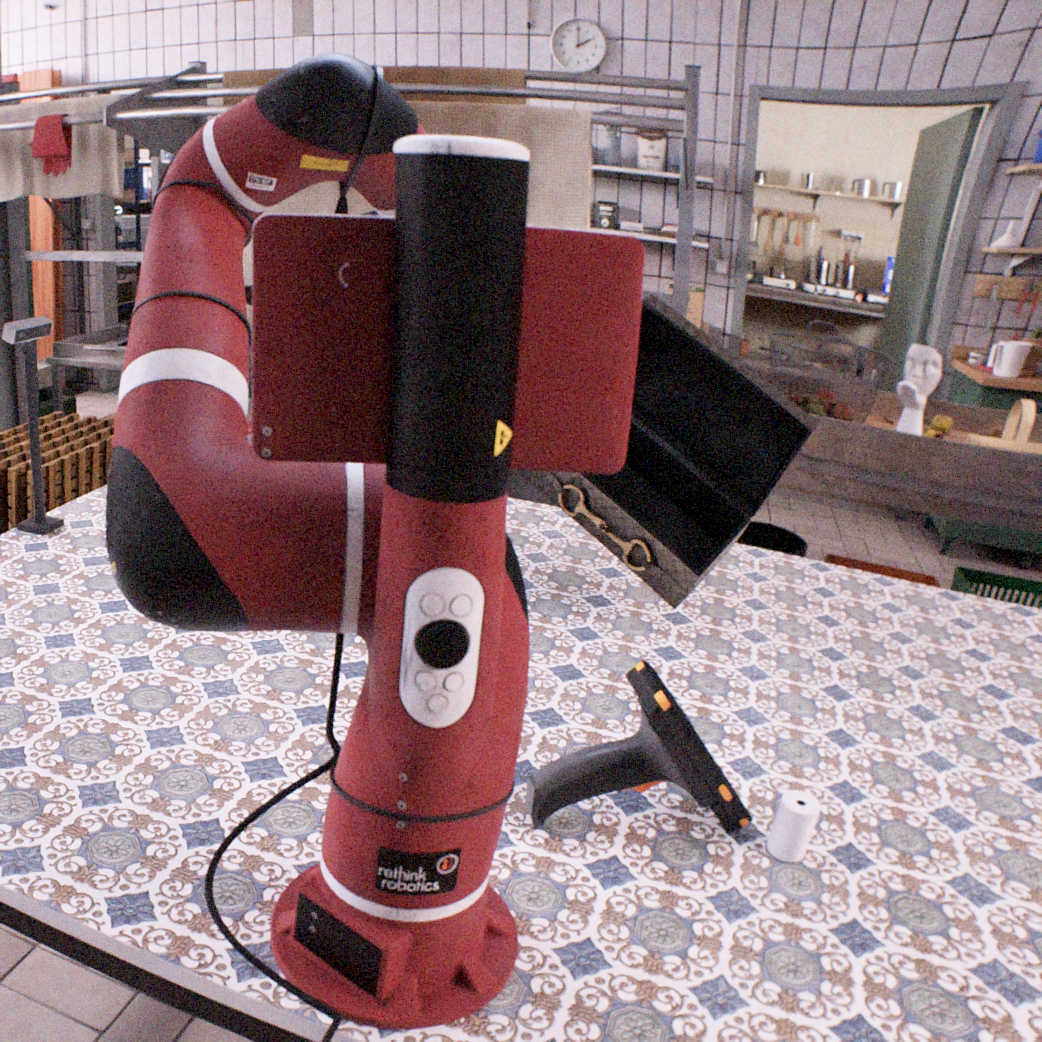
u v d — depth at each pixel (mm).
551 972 714
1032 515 2021
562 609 1334
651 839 858
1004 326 3653
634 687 845
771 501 4415
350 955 697
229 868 855
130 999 1753
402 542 597
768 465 1195
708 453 1274
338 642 778
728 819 846
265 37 5017
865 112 6440
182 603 680
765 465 1200
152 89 2315
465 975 695
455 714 618
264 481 670
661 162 4174
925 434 2284
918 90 3498
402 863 653
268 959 748
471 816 646
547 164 1740
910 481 2130
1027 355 3364
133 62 5476
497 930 742
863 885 760
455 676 607
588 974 707
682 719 800
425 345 542
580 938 746
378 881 665
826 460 2240
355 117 763
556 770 866
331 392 606
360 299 580
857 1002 638
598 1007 673
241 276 834
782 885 775
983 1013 617
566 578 1435
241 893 823
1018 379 3308
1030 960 661
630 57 4098
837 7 3541
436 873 654
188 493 672
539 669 1176
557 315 568
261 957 751
